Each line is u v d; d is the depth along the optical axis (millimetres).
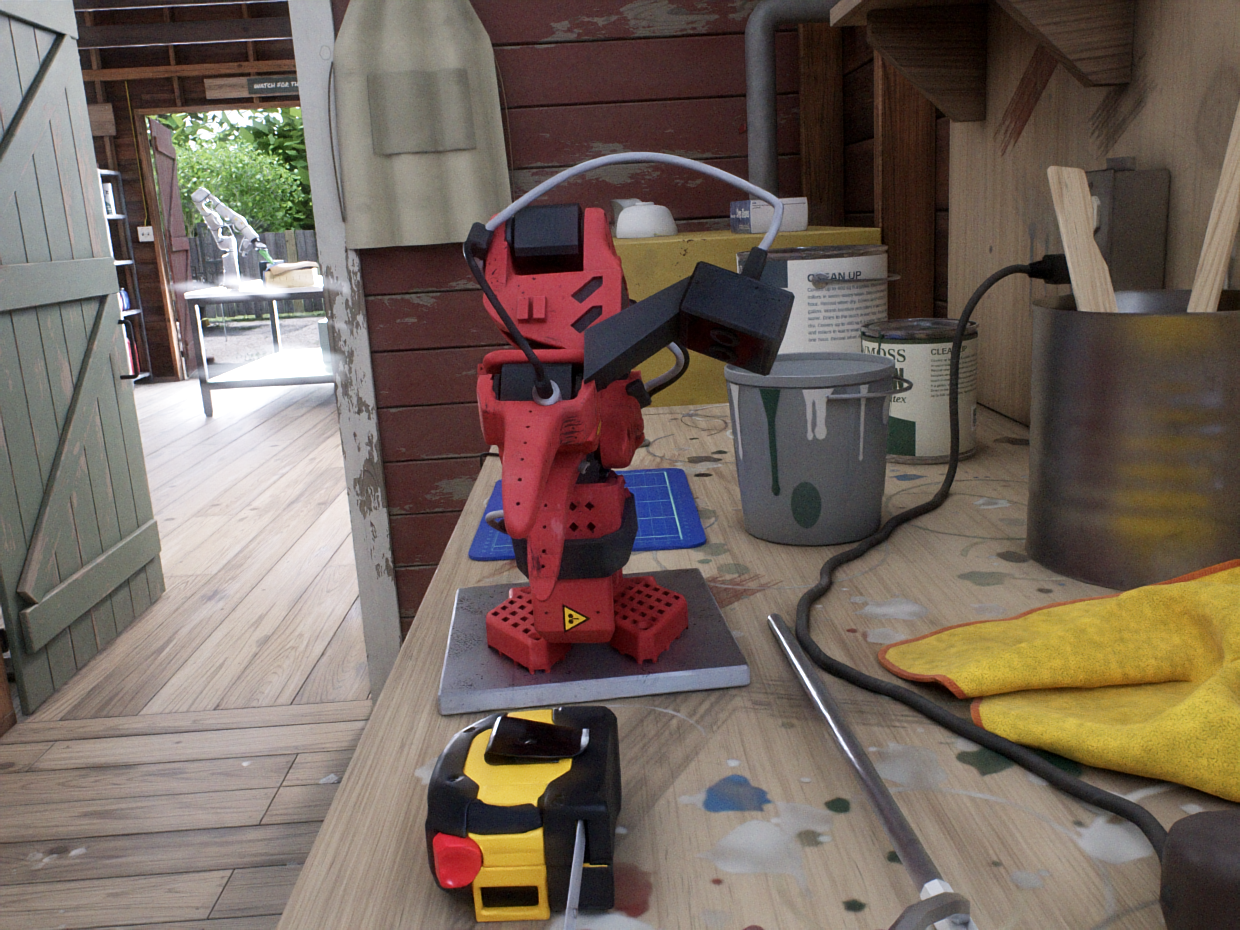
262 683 2730
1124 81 839
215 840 2028
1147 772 418
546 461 394
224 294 6734
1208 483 603
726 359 443
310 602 3313
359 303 2263
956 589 650
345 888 387
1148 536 619
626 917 362
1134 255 801
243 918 1791
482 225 463
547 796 359
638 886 378
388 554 2390
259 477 5084
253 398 7603
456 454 2361
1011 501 831
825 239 1627
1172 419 600
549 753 383
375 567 2395
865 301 1109
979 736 461
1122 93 855
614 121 2216
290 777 2248
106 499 3076
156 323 8736
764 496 752
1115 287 806
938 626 595
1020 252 1079
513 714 422
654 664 536
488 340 2307
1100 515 633
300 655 2899
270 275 6899
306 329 13019
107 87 8313
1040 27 827
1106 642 507
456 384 2326
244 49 8293
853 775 408
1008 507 815
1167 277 804
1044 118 1003
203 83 8335
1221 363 587
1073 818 405
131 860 1978
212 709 2596
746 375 732
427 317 2291
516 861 356
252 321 14616
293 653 2915
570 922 308
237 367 9500
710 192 2256
